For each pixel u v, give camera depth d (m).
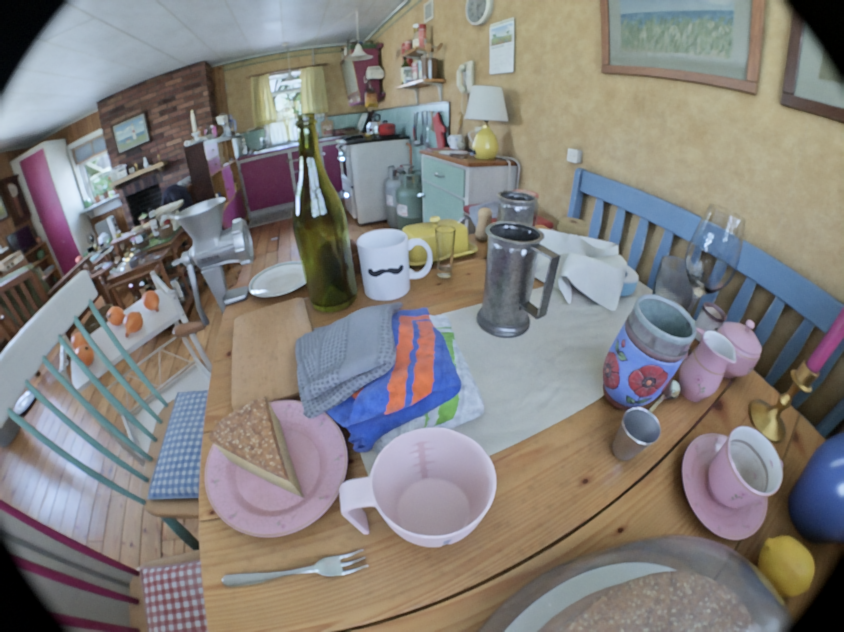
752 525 0.155
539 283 0.557
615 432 0.298
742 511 0.176
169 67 1.963
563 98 1.003
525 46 1.043
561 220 0.613
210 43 1.808
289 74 2.774
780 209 0.424
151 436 0.550
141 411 1.093
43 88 0.854
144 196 2.952
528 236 0.405
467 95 1.602
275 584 0.181
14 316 0.966
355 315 0.368
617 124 0.834
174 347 1.523
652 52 0.571
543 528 0.225
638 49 0.606
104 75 1.317
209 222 0.424
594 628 0.111
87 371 0.403
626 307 0.490
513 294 0.398
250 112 3.102
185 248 2.031
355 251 0.621
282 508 0.237
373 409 0.269
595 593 0.148
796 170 0.347
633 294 0.524
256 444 0.238
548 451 0.290
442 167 1.575
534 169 1.329
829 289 0.335
